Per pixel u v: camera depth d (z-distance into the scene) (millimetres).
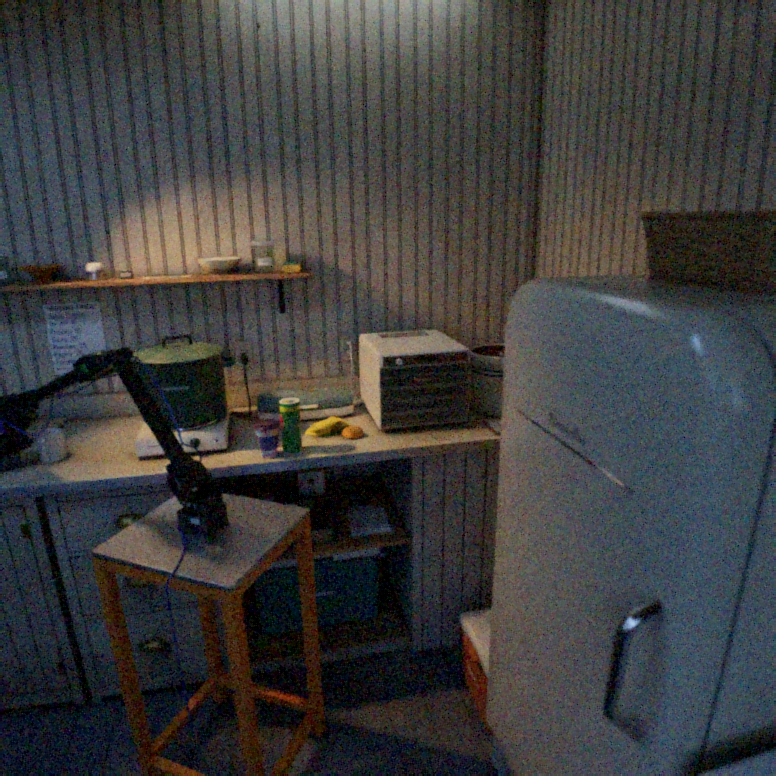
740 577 738
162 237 2115
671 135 1591
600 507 917
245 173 2119
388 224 2295
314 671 1708
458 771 1678
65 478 1682
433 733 1815
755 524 726
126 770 1679
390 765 1703
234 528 1479
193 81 1992
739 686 806
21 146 1921
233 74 2015
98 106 1944
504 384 1280
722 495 697
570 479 1006
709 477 700
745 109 1330
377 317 2392
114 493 1739
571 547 1019
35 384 2151
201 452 1872
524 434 1181
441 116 2223
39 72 1872
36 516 1701
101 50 1897
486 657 1792
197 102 2014
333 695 1977
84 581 1793
